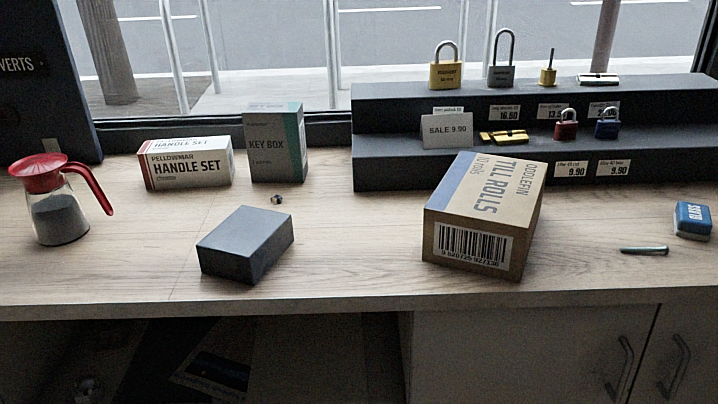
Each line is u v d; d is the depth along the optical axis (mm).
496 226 692
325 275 749
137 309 718
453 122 933
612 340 770
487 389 822
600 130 941
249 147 963
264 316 1113
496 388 821
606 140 945
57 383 975
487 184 777
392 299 710
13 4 928
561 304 717
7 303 718
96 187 844
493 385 817
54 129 1049
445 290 712
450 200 740
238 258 715
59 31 953
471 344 773
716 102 974
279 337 1059
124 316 724
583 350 780
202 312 721
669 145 919
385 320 1093
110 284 747
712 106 978
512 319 748
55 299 722
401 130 1000
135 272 769
